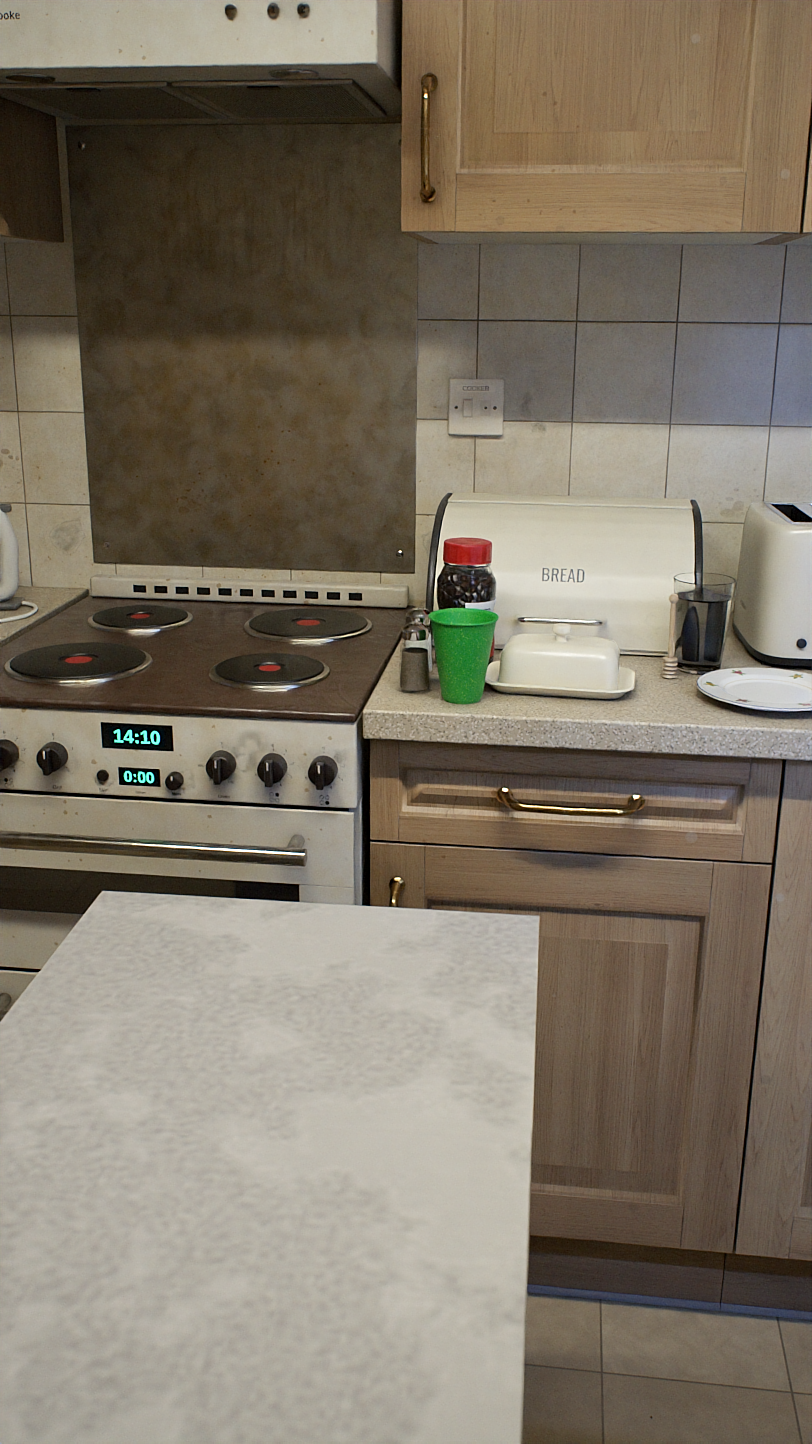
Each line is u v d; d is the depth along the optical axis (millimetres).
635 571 1792
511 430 2027
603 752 1563
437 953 1246
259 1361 764
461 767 1593
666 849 1590
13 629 1914
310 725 1570
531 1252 1872
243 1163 940
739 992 1635
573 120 1592
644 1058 1682
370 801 1621
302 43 1494
